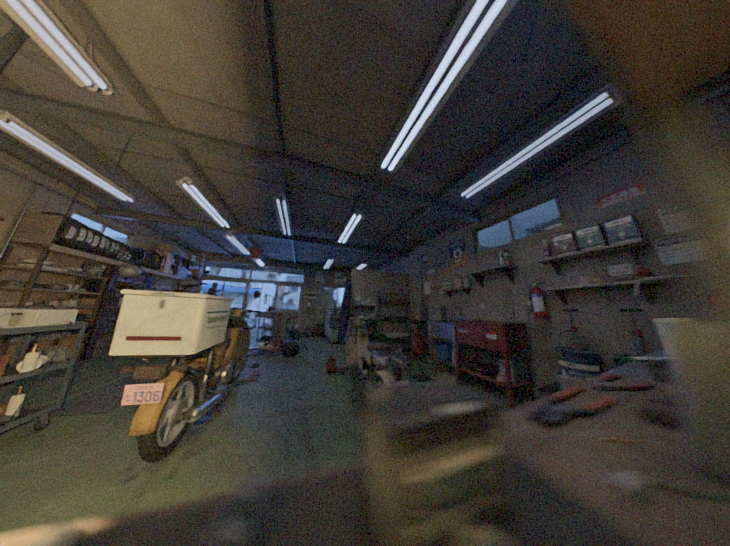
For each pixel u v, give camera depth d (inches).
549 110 49.63
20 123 46.62
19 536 3.68
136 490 30.44
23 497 26.30
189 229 151.65
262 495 5.42
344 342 196.01
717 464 5.52
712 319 38.77
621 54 4.05
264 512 4.92
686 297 42.63
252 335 219.59
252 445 44.94
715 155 4.20
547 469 6.52
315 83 49.20
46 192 81.84
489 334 77.12
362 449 45.73
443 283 129.10
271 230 153.07
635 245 50.16
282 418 57.80
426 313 150.42
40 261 73.94
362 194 96.33
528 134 61.31
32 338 73.63
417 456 4.69
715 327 6.08
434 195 100.47
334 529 4.59
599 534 4.24
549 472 6.38
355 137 66.73
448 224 133.96
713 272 3.81
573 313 65.14
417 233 152.82
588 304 61.40
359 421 58.22
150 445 32.97
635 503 5.00
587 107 40.68
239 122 60.37
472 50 33.29
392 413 5.47
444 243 139.91
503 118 56.61
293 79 48.14
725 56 3.77
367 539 4.38
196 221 127.27
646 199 50.43
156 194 101.01
